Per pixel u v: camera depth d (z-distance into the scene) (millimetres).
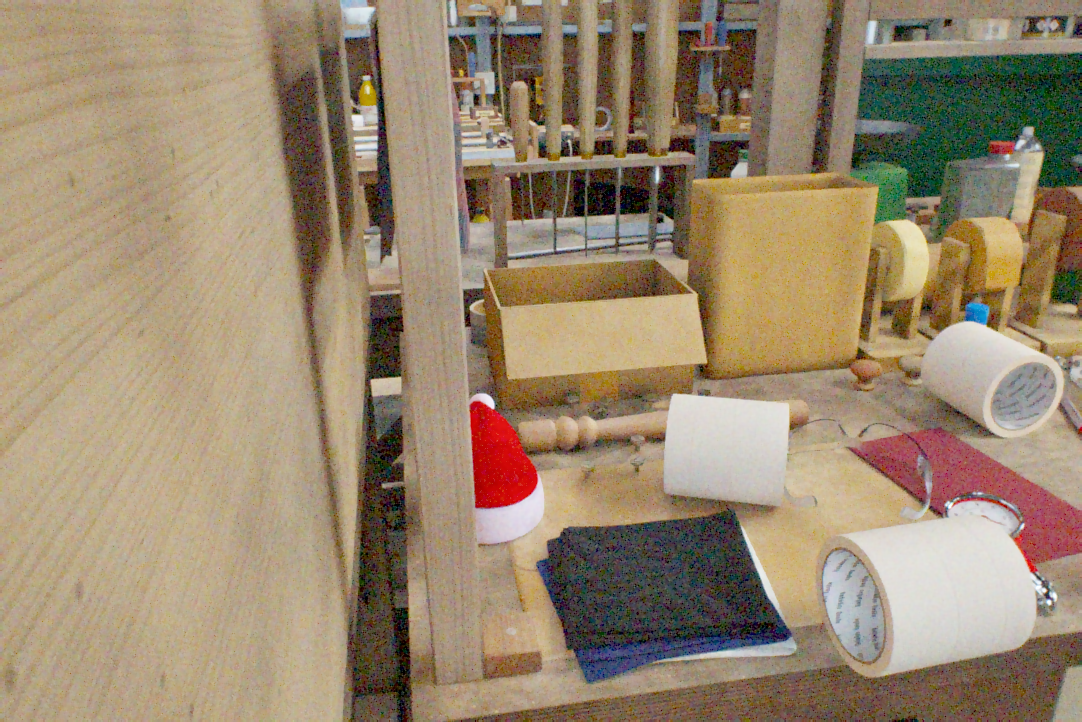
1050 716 740
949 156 2482
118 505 175
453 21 3724
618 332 987
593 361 976
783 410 783
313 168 618
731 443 770
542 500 794
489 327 1108
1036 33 1369
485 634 621
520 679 609
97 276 174
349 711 572
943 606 562
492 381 1109
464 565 569
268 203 401
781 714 684
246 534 294
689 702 605
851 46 1284
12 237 138
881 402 1026
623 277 1165
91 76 180
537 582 712
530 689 599
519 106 1348
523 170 1372
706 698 607
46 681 137
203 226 268
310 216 573
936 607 561
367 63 4054
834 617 635
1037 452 904
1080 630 645
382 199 517
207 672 231
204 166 277
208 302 267
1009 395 979
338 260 772
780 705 621
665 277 1121
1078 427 942
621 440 948
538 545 762
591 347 979
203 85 285
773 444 762
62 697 142
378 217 4337
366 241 1690
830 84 1319
